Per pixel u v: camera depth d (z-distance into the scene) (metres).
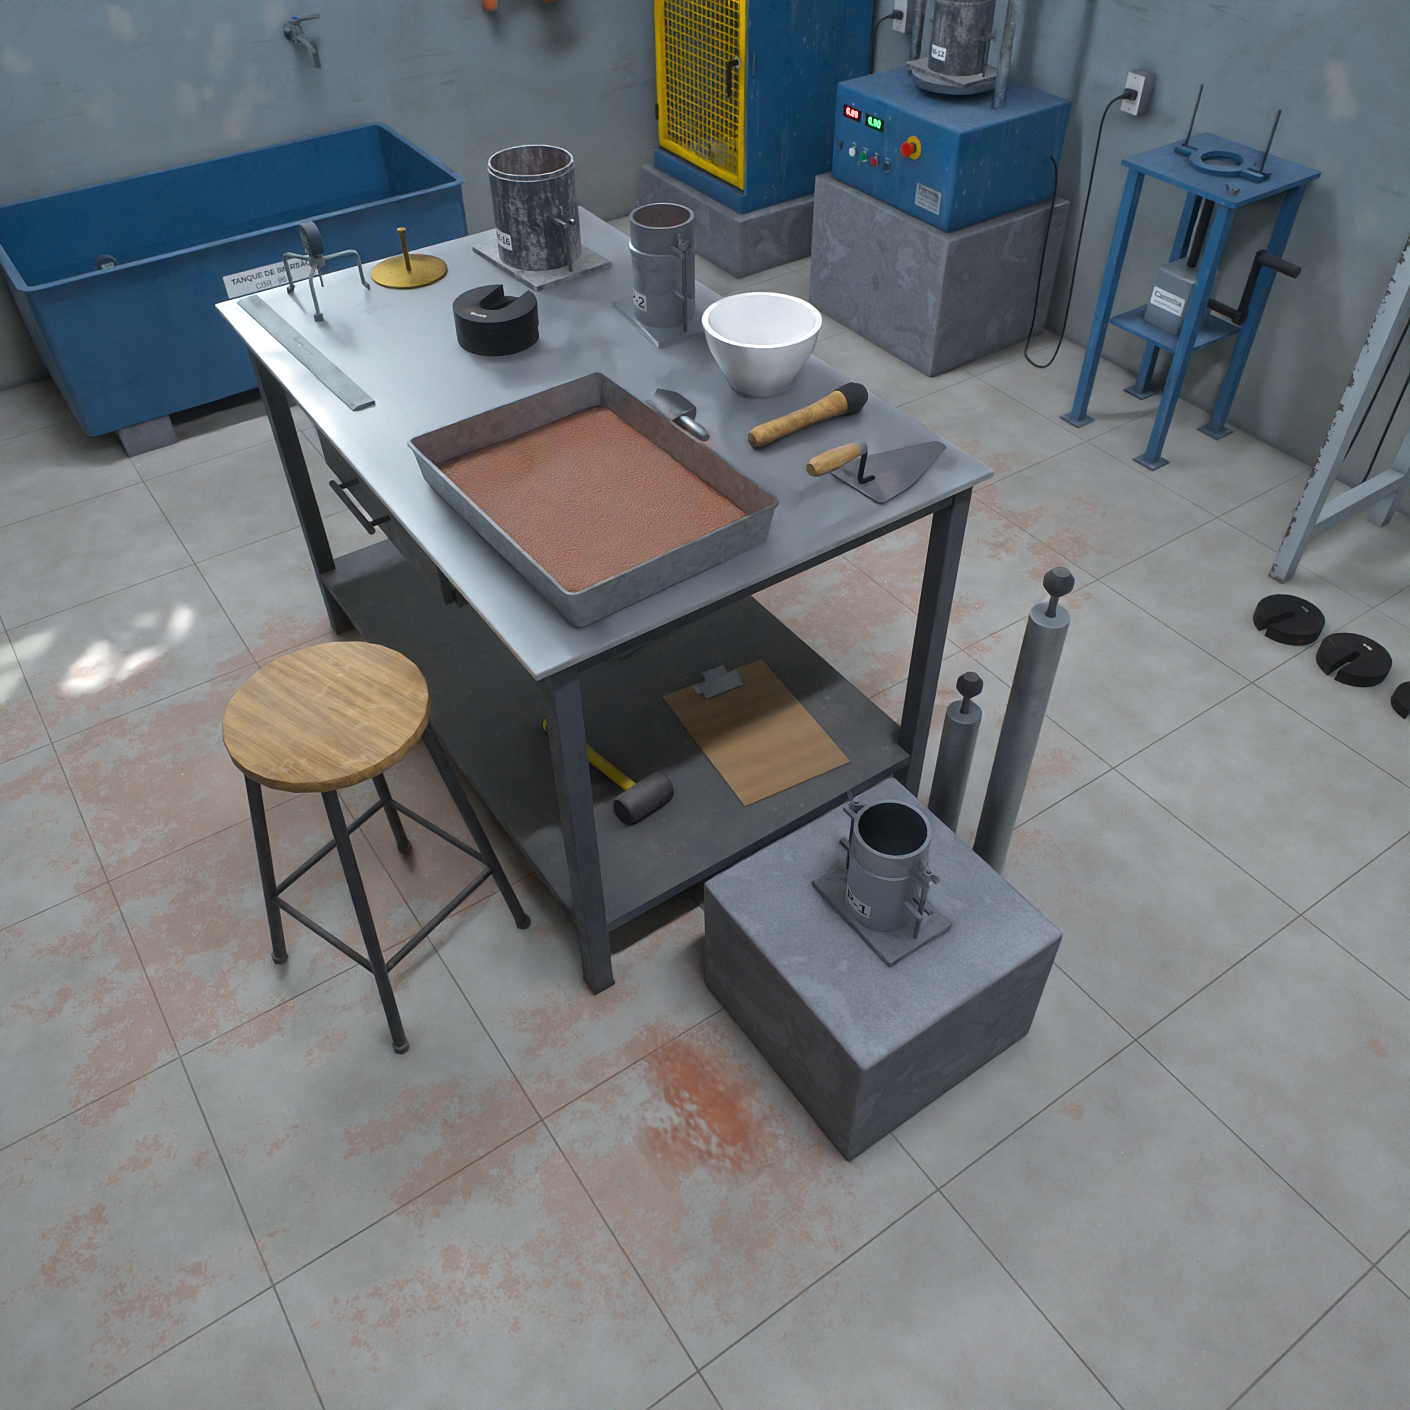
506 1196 1.825
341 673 1.790
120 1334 1.689
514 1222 1.796
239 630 2.786
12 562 2.983
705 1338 1.677
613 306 2.201
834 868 1.878
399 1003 2.068
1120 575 2.900
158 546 3.024
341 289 2.268
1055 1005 2.052
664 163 4.234
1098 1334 1.676
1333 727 2.523
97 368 3.111
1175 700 2.587
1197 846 2.298
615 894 2.009
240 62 3.445
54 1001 2.078
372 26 3.591
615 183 4.371
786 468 1.814
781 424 1.849
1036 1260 1.749
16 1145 1.891
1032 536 3.017
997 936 1.798
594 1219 1.798
